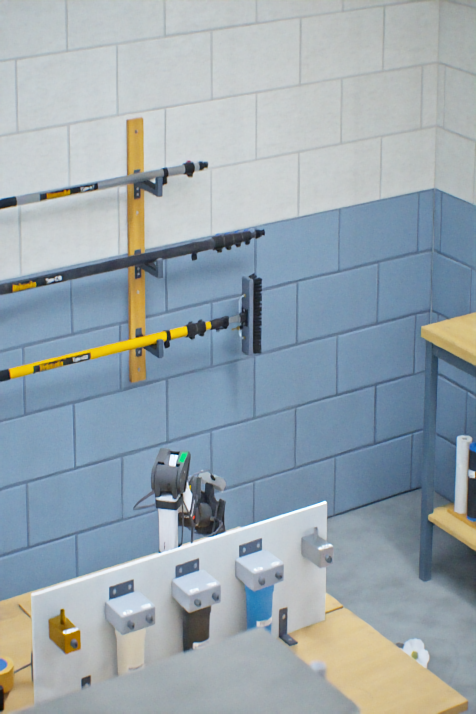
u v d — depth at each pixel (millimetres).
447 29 8025
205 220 7592
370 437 8344
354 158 7960
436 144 8198
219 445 7873
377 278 8177
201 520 5652
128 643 5047
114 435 7558
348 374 8194
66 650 4913
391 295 8239
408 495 8511
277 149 7721
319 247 7954
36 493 7404
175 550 5175
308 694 2022
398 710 5094
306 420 8113
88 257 7313
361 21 7828
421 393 8463
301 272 7927
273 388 7973
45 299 7241
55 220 7193
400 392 8389
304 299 7967
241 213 7686
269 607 5296
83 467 7510
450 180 8145
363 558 7952
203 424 7802
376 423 8347
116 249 7379
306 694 2022
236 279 7741
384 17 7897
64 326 7316
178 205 7501
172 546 5368
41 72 7024
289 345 7977
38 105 7046
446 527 7591
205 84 7452
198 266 7619
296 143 7769
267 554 5323
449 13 7999
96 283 7359
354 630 5491
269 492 8080
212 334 7732
